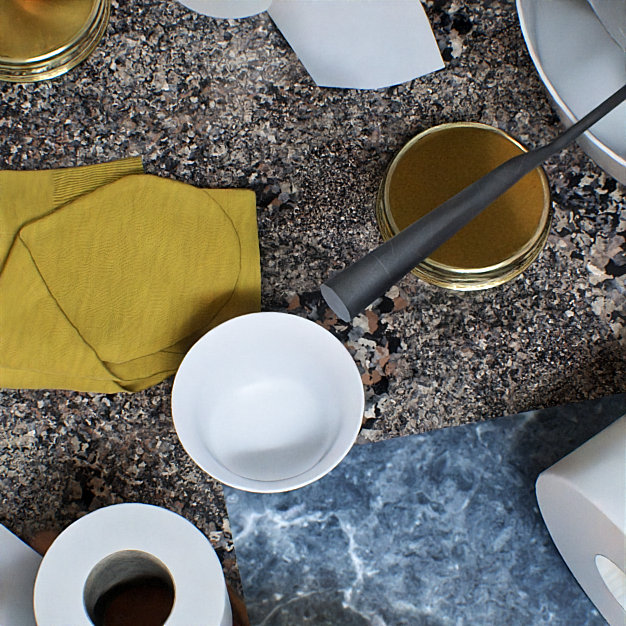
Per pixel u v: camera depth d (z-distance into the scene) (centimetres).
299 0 93.2
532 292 90.9
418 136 91.5
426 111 94.0
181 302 89.2
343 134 93.6
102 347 87.3
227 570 86.3
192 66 94.8
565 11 92.7
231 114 93.9
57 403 88.9
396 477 87.7
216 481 87.7
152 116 93.9
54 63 93.4
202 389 85.0
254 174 92.9
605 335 90.2
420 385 89.3
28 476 87.8
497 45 95.3
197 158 93.1
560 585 86.0
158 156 93.2
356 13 92.9
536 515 87.1
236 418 87.5
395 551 86.5
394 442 88.2
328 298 78.5
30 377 88.0
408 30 93.9
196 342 83.8
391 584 86.0
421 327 90.3
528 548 86.6
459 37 95.4
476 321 90.4
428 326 90.3
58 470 87.9
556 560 86.4
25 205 90.9
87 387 88.2
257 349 85.9
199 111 94.0
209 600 77.4
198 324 88.9
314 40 93.2
